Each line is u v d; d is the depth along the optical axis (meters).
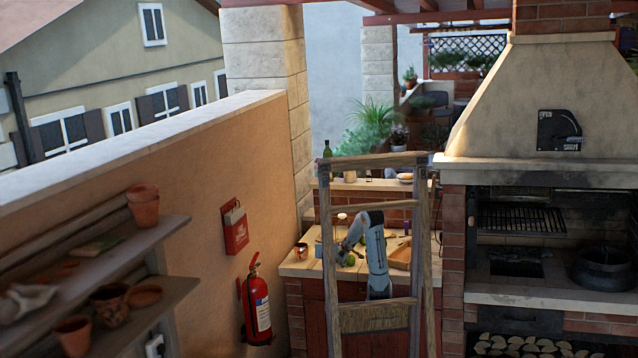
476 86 10.331
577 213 3.489
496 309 3.106
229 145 2.993
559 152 2.821
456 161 2.866
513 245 3.661
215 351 2.900
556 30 2.841
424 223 2.410
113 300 1.809
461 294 3.147
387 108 7.419
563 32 2.835
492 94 2.925
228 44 3.820
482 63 10.859
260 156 3.402
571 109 2.818
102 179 2.015
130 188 2.019
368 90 8.015
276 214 3.686
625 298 2.941
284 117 3.782
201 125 2.697
